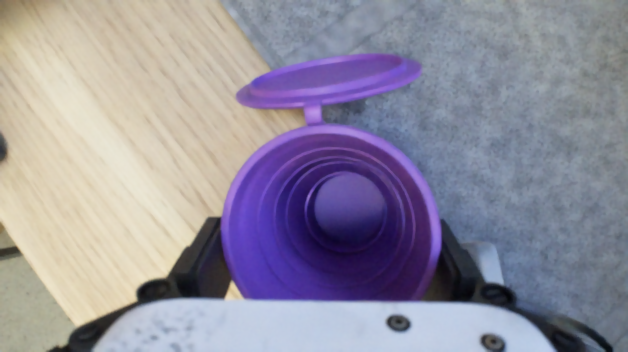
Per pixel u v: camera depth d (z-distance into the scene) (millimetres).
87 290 221
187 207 221
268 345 71
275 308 82
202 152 221
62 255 222
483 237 210
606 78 210
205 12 224
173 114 223
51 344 1089
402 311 80
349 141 141
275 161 149
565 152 210
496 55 213
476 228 210
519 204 210
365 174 189
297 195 190
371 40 215
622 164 209
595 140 210
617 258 207
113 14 226
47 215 223
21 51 227
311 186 196
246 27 218
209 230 138
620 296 206
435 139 213
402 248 157
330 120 215
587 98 210
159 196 221
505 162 211
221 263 143
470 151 212
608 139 209
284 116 220
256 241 158
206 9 224
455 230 211
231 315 80
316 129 131
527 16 213
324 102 134
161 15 225
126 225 221
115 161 223
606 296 207
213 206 220
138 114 223
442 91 213
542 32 212
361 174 192
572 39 212
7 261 1102
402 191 150
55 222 223
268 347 71
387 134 214
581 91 211
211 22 223
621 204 208
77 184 223
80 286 221
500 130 212
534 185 210
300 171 170
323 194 215
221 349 71
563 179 210
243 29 218
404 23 215
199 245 128
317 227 212
